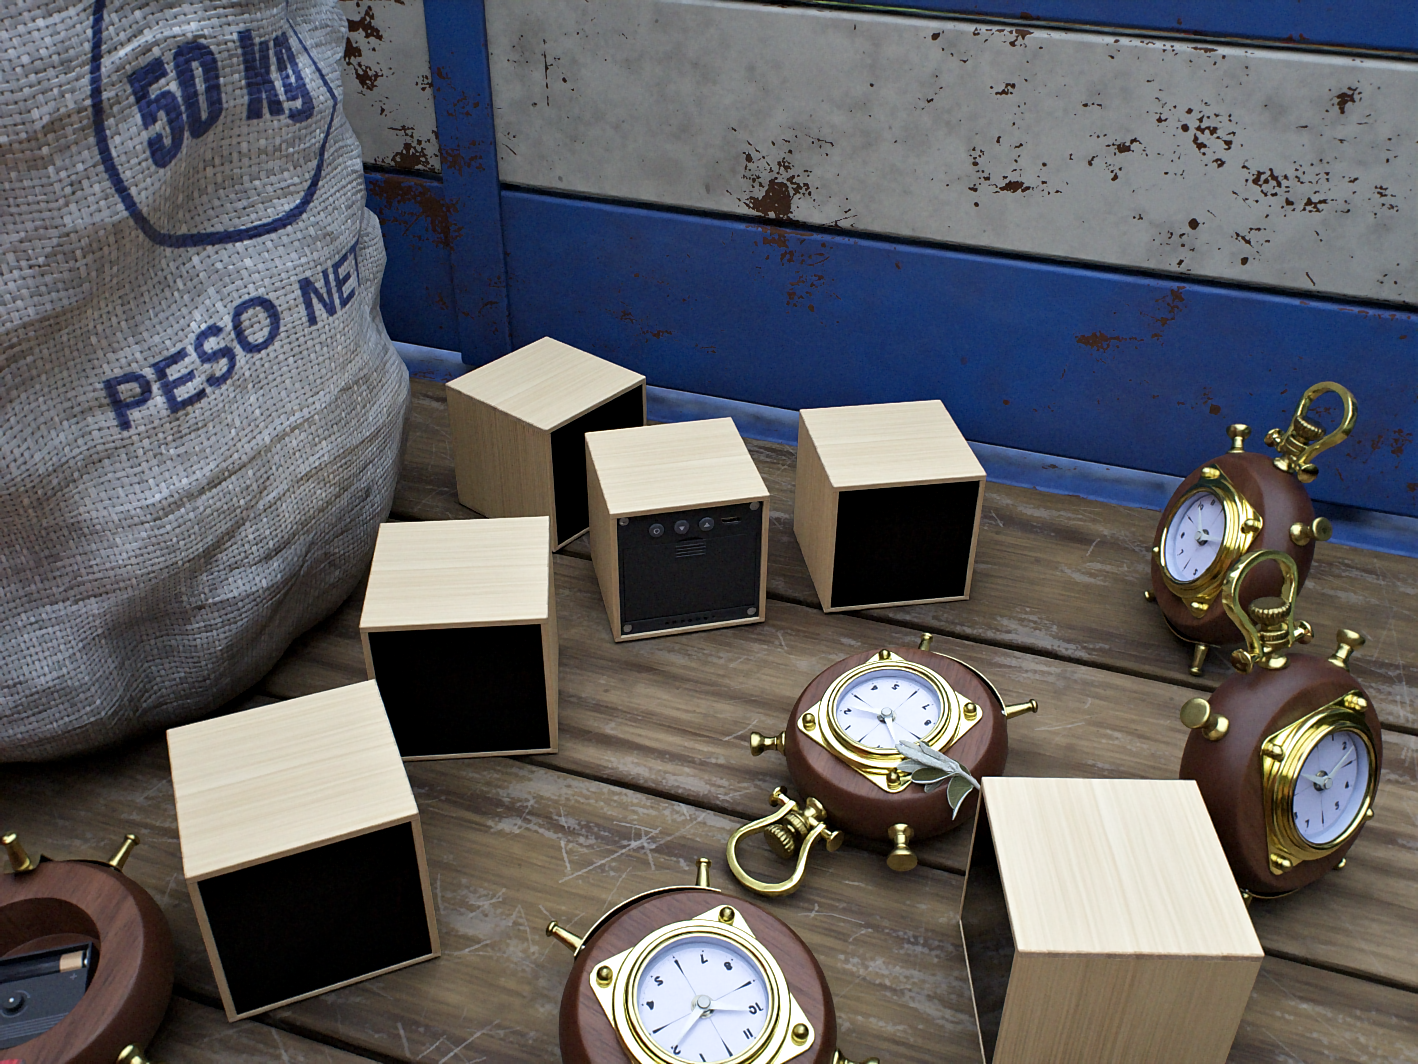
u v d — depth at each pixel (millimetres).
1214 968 448
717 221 829
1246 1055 506
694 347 881
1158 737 650
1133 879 470
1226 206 726
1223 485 667
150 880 569
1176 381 788
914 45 734
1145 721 659
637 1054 451
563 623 718
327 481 629
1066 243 765
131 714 600
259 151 559
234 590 599
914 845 591
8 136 454
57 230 479
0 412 495
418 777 621
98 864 521
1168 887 468
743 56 768
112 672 583
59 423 517
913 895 567
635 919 492
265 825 485
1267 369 766
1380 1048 509
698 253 844
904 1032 512
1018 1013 463
